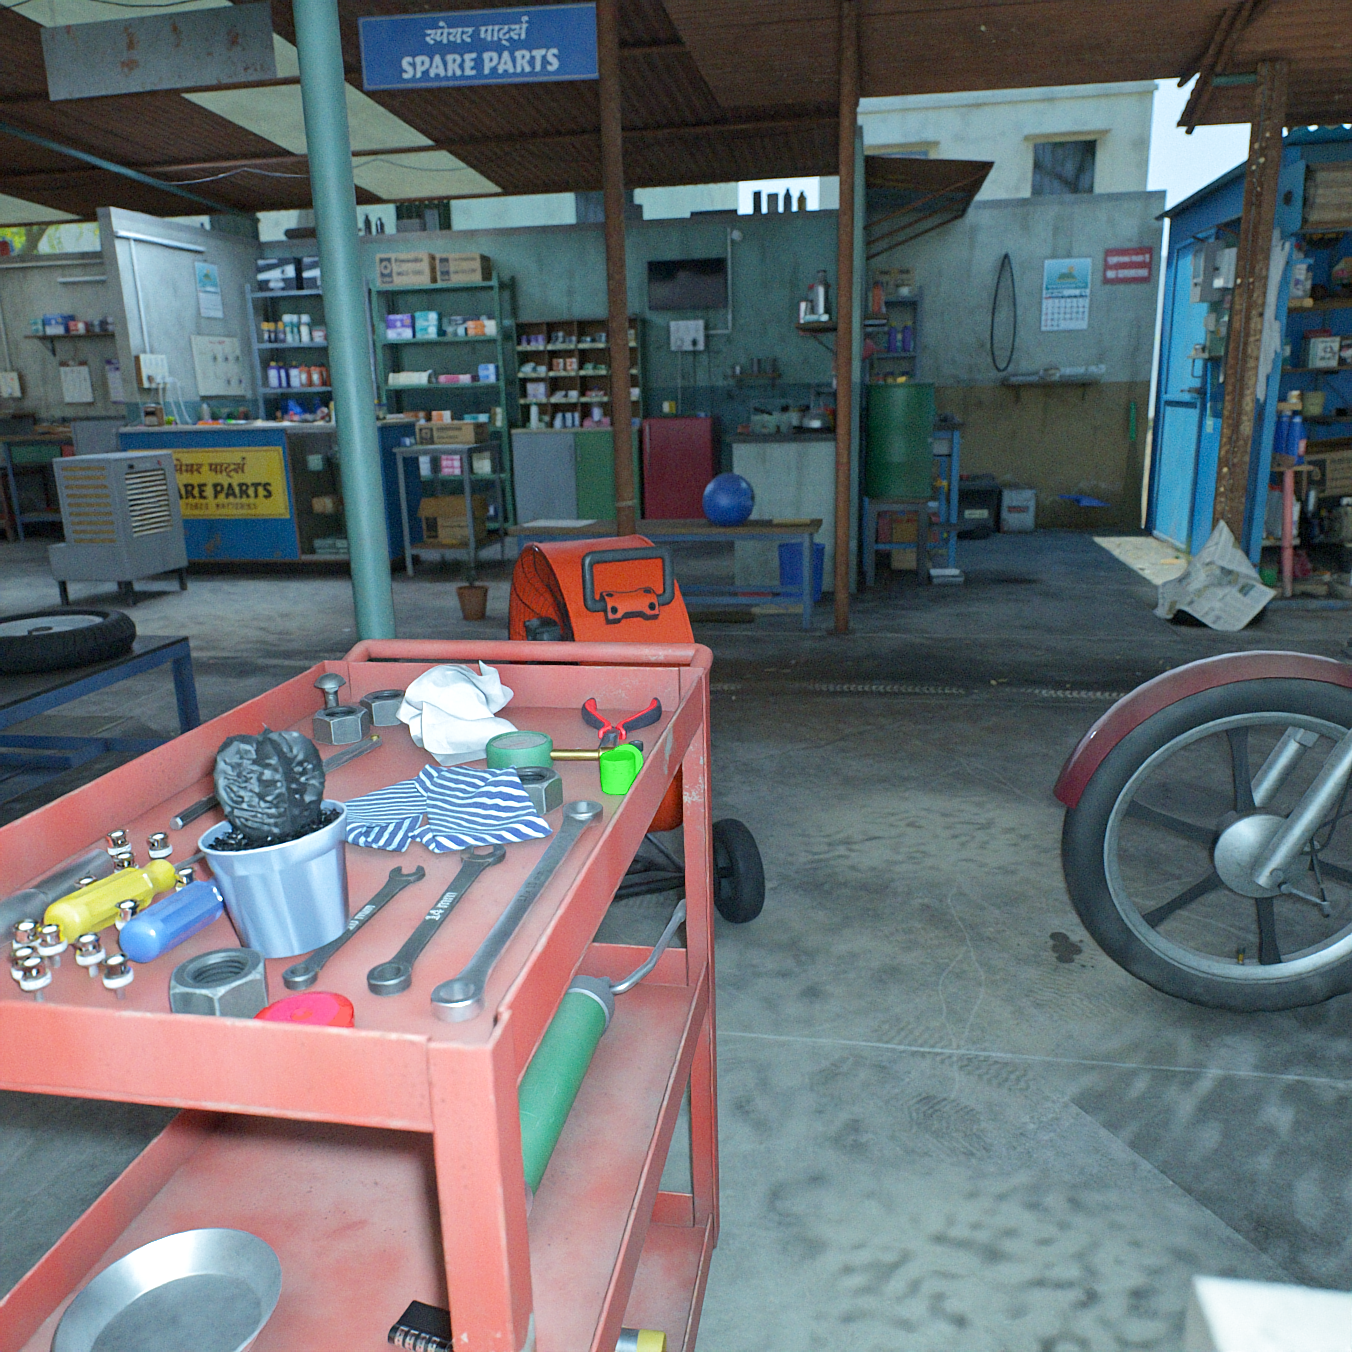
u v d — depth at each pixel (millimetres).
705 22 4469
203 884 680
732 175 7441
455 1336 517
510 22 3860
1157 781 2898
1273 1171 1479
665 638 2074
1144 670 3980
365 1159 935
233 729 997
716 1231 1239
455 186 7621
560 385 8071
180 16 3810
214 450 6540
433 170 6567
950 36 4709
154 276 7009
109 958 601
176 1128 924
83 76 3919
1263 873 1693
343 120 1530
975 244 7342
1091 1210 1419
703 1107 1229
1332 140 4894
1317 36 4540
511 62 3897
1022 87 5564
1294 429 5390
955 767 3046
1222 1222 1393
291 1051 496
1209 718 1716
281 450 6463
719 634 4749
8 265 8602
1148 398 7392
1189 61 5150
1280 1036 1774
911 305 7335
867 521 6126
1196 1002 1839
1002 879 2360
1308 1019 1821
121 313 6754
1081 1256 1346
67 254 8512
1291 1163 1493
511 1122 503
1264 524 5560
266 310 8306
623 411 3356
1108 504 7352
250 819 626
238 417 7918
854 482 5440
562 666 1121
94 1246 828
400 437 6604
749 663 4242
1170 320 6846
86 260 8481
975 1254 1354
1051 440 7570
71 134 6245
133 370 6836
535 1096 923
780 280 7622
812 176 7357
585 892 643
